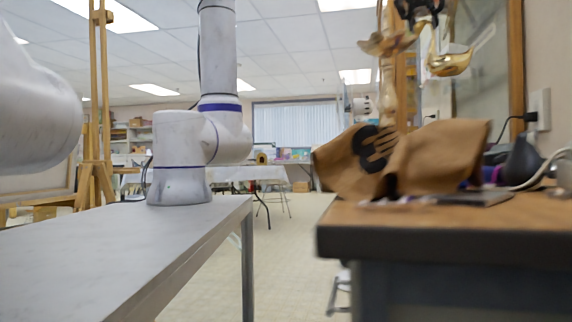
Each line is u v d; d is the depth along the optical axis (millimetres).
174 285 461
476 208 338
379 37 636
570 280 267
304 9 3480
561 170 455
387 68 668
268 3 3331
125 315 333
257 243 3210
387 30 675
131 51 4723
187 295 2009
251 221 1221
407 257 260
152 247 520
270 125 8588
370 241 266
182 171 1011
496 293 278
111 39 4251
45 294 342
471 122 396
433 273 288
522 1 1123
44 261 456
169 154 1005
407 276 292
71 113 469
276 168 3641
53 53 4761
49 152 447
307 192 7735
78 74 5940
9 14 3486
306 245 3106
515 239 245
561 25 906
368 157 470
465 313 302
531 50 1069
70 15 3533
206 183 1075
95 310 304
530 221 269
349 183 435
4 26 424
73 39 4223
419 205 318
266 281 2215
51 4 3280
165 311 1802
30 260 462
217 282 2213
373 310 294
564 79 897
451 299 285
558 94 926
